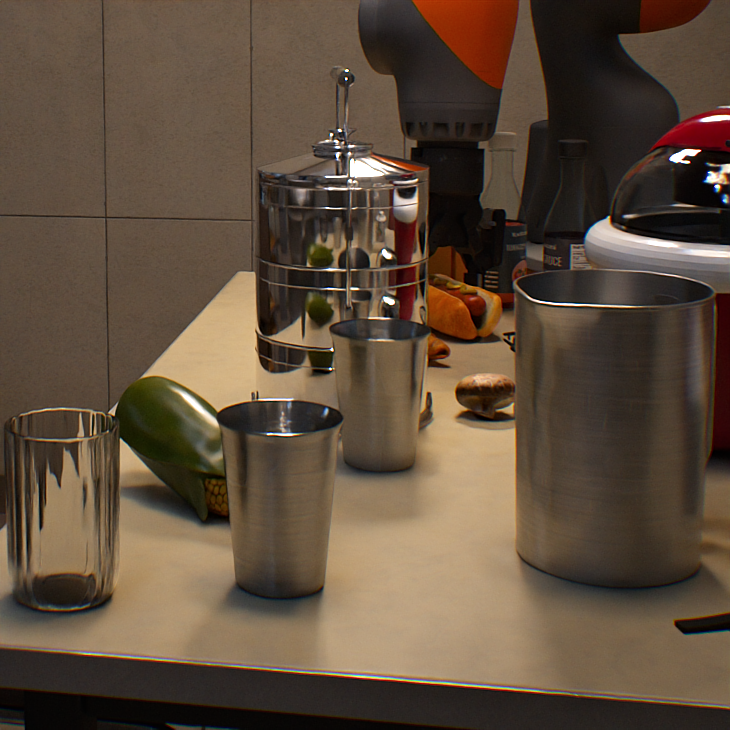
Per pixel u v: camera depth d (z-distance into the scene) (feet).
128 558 3.009
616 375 2.775
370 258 3.765
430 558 2.991
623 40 9.166
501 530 3.143
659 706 2.386
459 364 4.561
